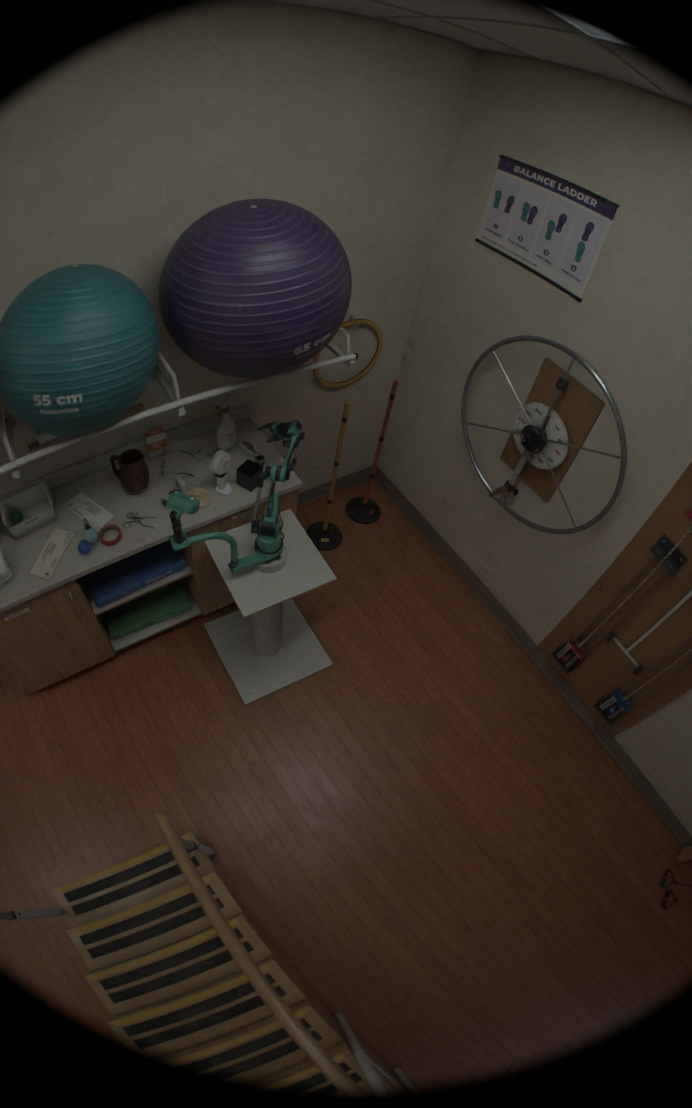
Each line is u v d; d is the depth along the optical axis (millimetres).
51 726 2101
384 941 1734
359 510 3264
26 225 1121
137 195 1296
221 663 2521
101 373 1172
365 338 2510
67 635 1977
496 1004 1514
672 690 1981
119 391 1262
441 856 2043
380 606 2895
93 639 2118
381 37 1160
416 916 1831
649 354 1580
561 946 1729
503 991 1565
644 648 2072
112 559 1819
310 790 2183
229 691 2434
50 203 1119
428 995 1550
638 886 1941
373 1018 1449
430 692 2603
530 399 2150
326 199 1733
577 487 2142
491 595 2949
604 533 2101
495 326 2155
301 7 933
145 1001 1156
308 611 2802
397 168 1760
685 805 2056
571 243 1622
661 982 1504
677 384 1532
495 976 1625
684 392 1520
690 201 1127
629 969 1596
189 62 968
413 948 1719
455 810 2204
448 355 2488
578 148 1349
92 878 1606
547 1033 1370
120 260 1457
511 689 2674
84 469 2026
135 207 1329
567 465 2122
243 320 1320
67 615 1890
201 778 2125
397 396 2976
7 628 1694
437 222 2122
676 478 1688
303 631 2705
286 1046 1025
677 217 1205
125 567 2174
